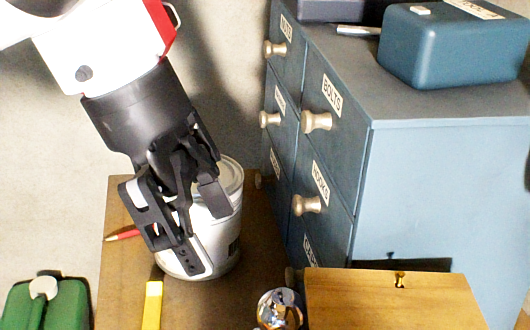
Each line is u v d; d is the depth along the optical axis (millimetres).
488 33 467
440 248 507
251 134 1326
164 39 424
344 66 519
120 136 425
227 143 1326
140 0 410
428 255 509
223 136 1315
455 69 472
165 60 434
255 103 1288
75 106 1213
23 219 1324
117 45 394
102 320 623
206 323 629
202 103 1264
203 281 687
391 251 498
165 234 425
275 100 768
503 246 521
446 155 457
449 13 477
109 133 428
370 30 585
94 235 1383
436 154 455
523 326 574
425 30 450
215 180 526
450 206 485
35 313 1224
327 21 620
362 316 430
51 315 1293
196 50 1201
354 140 472
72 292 1359
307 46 610
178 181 445
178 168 446
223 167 694
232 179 665
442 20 457
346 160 494
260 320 518
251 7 1178
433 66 463
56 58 399
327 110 542
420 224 488
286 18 689
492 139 458
